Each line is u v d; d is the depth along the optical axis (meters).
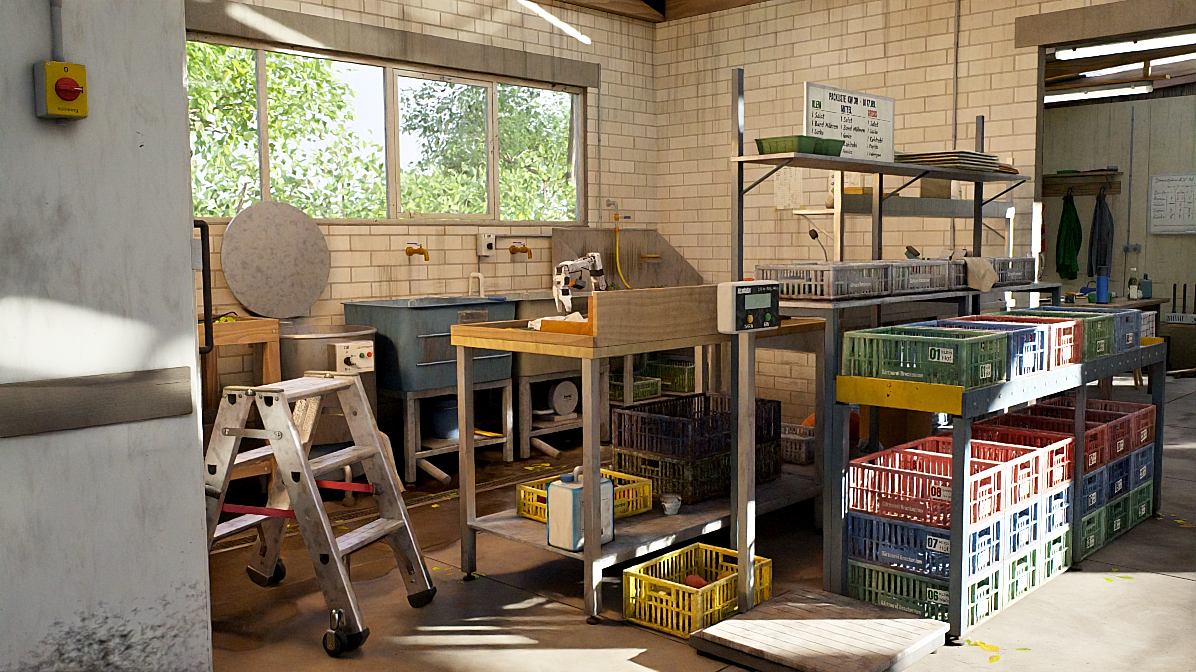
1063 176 9.665
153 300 2.523
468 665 2.947
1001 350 3.205
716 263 6.897
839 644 2.858
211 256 4.902
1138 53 7.917
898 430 4.866
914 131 5.860
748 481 3.128
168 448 2.569
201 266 2.632
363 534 3.245
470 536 3.667
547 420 5.972
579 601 3.466
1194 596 3.462
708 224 6.920
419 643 3.113
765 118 6.549
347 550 3.106
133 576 2.523
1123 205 9.483
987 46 5.542
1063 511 3.664
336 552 3.050
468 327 3.557
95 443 2.442
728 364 6.778
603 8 6.638
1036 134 5.414
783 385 6.592
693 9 6.886
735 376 3.557
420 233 5.772
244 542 4.183
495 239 6.171
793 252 6.472
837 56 6.167
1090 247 9.577
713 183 6.870
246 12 4.960
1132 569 3.750
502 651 3.046
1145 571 3.726
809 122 3.764
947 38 5.691
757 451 4.352
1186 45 7.688
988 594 3.232
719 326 3.033
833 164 3.674
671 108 7.070
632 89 6.970
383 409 5.656
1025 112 5.427
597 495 3.225
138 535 2.527
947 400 3.024
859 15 6.048
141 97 2.477
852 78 6.106
